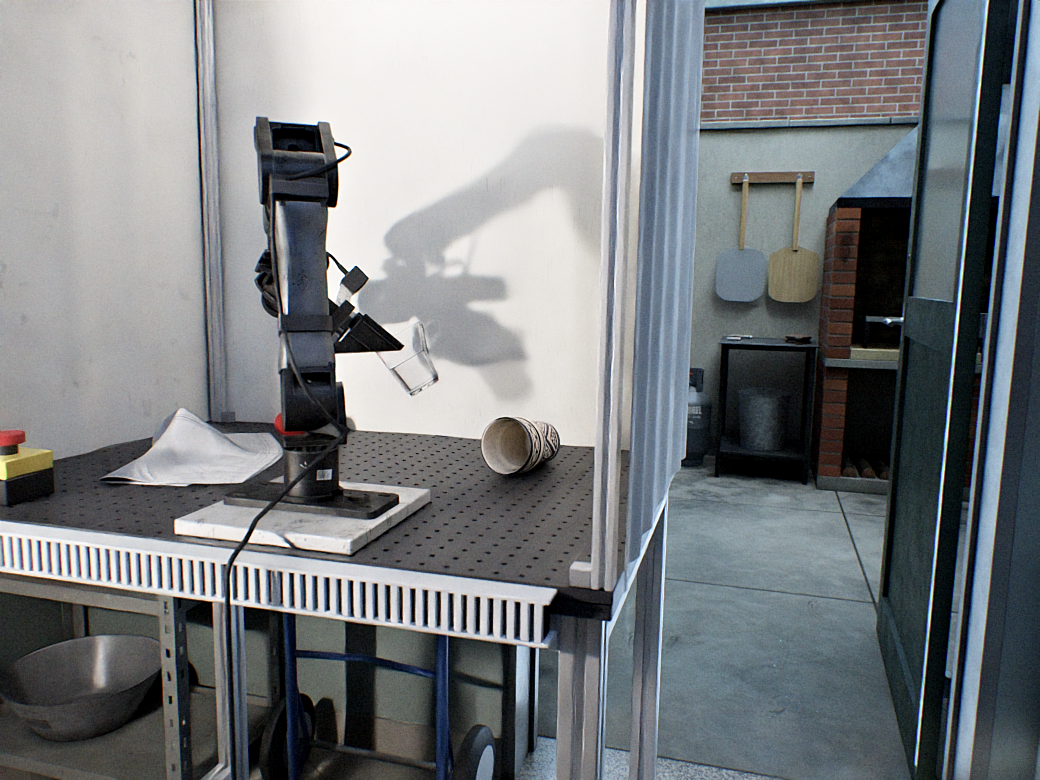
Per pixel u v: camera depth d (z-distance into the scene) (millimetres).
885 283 4908
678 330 1138
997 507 1538
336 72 1384
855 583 3181
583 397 1342
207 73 1419
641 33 1240
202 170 1446
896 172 4327
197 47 1418
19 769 1808
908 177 4302
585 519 944
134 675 2074
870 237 4898
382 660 1722
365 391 1445
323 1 1375
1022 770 1586
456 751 1920
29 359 1135
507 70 1305
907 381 2501
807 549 3574
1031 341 1484
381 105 1368
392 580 753
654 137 757
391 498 921
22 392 1127
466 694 1900
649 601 1308
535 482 1109
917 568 2111
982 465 1646
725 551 3528
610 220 685
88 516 920
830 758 2009
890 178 4324
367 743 1986
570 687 761
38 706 1770
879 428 5141
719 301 5307
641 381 784
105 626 2171
